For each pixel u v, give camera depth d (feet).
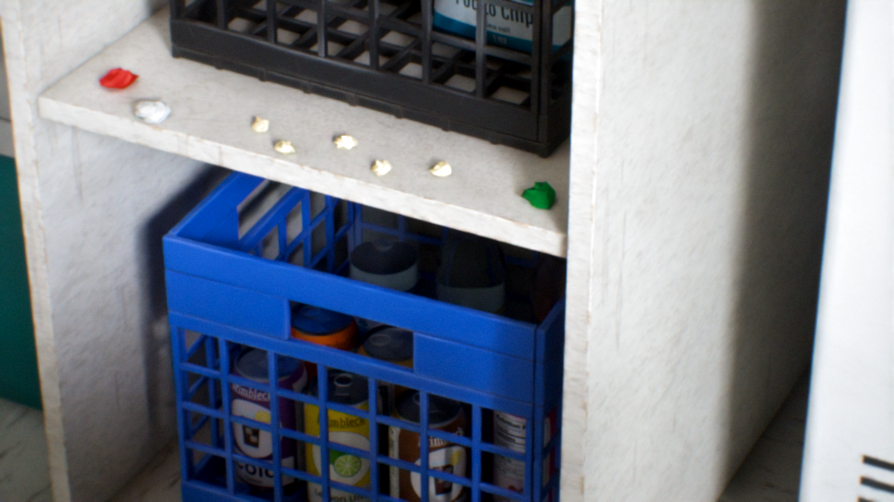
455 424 6.329
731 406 6.616
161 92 5.916
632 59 5.203
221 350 6.308
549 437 6.398
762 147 6.268
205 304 6.246
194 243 6.169
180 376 6.426
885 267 5.543
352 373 6.516
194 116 5.809
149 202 6.519
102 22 6.086
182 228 6.240
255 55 5.930
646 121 5.387
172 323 6.330
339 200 7.165
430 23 5.624
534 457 6.034
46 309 6.207
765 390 6.902
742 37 5.877
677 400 6.137
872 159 5.421
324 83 5.861
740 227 6.266
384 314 6.003
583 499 5.646
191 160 6.670
